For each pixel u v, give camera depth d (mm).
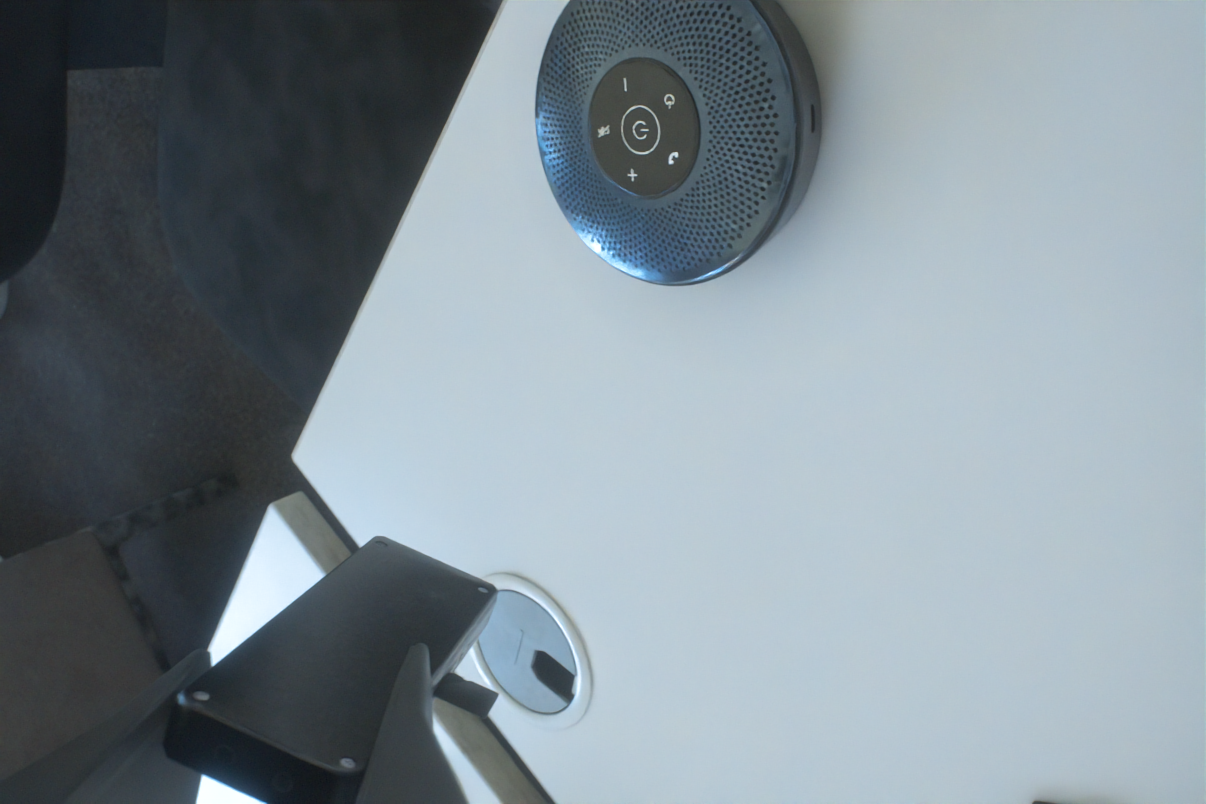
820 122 397
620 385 504
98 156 2160
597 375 511
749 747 522
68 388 2570
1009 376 387
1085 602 395
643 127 407
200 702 188
